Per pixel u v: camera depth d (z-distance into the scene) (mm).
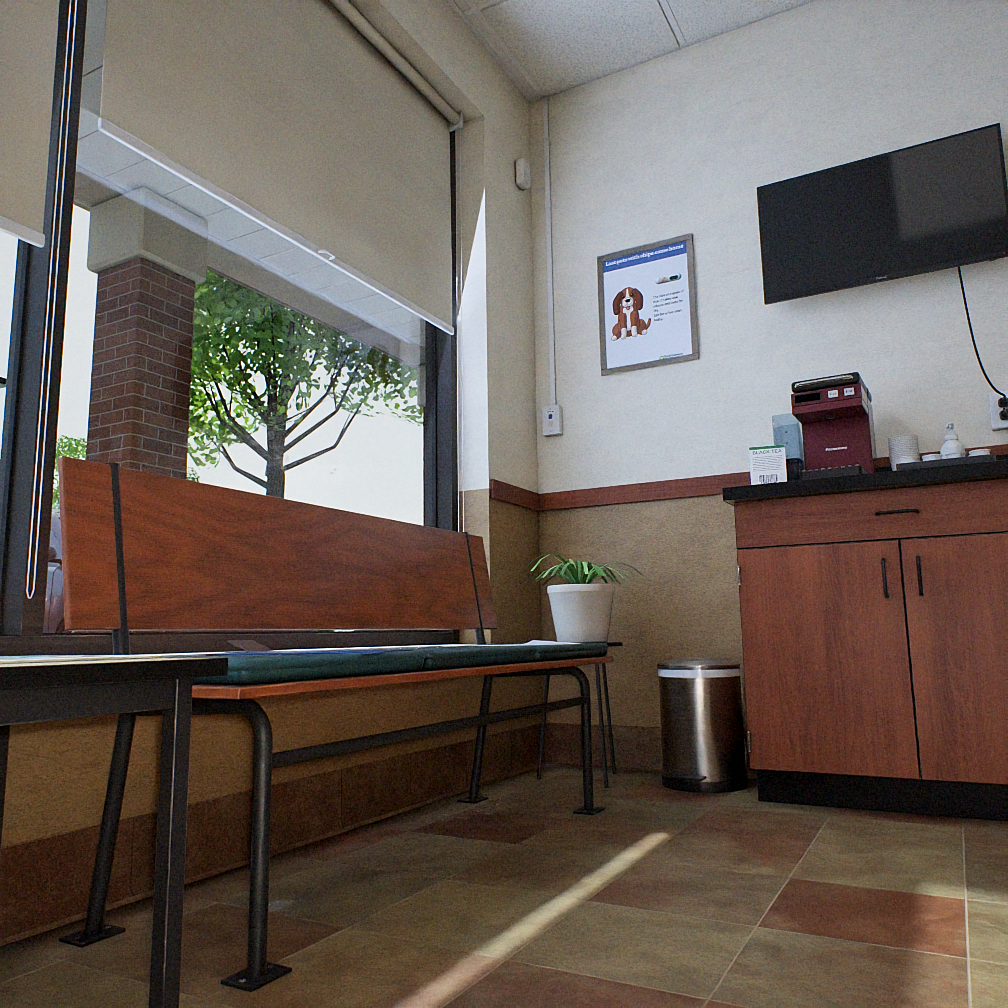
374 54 2703
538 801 2391
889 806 2186
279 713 1922
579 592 2682
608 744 2982
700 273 3047
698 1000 1083
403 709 2349
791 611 2289
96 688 919
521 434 3172
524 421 3205
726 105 3082
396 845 1912
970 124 2665
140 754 1589
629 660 2988
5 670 802
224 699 1265
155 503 1538
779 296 2800
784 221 2824
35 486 1542
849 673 2198
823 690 2223
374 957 1246
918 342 2657
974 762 2035
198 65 2011
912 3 2802
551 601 2757
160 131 1891
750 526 2373
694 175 3108
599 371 3196
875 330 2725
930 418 2611
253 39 2195
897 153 2673
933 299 2652
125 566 1446
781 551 2322
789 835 1948
